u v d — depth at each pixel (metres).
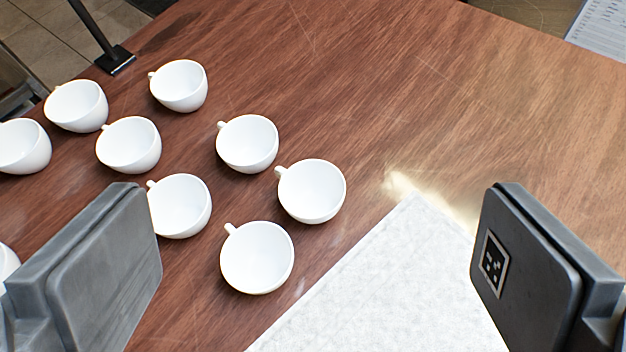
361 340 0.488
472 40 0.741
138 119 0.629
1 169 0.604
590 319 0.066
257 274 0.538
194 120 0.693
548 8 1.250
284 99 0.702
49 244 0.072
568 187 0.576
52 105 0.668
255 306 0.523
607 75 0.675
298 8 0.827
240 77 0.738
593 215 0.552
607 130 0.620
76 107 0.702
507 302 0.088
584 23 1.209
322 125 0.667
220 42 0.791
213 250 0.567
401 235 0.553
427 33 0.760
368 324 0.497
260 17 0.821
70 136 0.696
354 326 0.497
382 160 0.623
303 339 0.494
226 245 0.508
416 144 0.633
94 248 0.076
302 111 0.685
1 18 2.218
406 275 0.524
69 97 0.691
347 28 0.784
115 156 0.634
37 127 0.650
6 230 0.610
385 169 0.614
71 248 0.072
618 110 0.637
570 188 0.575
